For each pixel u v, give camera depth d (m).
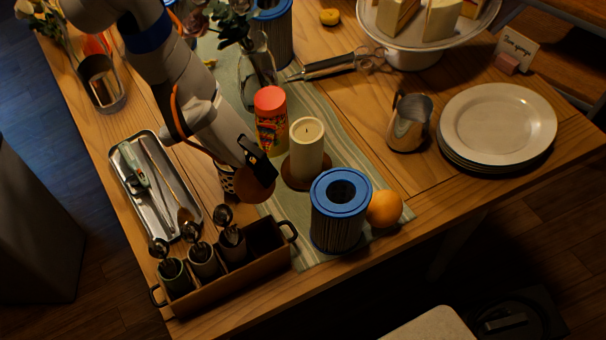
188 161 1.031
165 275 0.839
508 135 0.861
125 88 1.150
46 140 2.202
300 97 1.026
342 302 1.628
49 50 1.260
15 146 2.231
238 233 0.813
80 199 2.034
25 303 1.905
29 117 2.280
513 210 1.615
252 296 0.887
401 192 0.898
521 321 1.172
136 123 1.102
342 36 1.063
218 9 0.741
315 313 1.635
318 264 0.881
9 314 1.903
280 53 1.024
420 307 1.566
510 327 1.199
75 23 0.494
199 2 0.775
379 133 0.954
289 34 1.001
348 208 0.755
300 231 0.913
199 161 1.025
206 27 0.815
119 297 1.823
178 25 0.546
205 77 0.570
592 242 1.523
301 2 1.127
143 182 1.000
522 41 0.885
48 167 2.139
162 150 1.046
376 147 0.944
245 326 0.887
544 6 1.343
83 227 1.978
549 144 0.825
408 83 0.982
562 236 1.550
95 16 0.485
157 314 1.762
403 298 1.589
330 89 1.019
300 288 0.873
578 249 1.525
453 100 0.896
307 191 0.941
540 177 0.859
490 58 0.961
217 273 0.850
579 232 1.543
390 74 0.999
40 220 1.602
